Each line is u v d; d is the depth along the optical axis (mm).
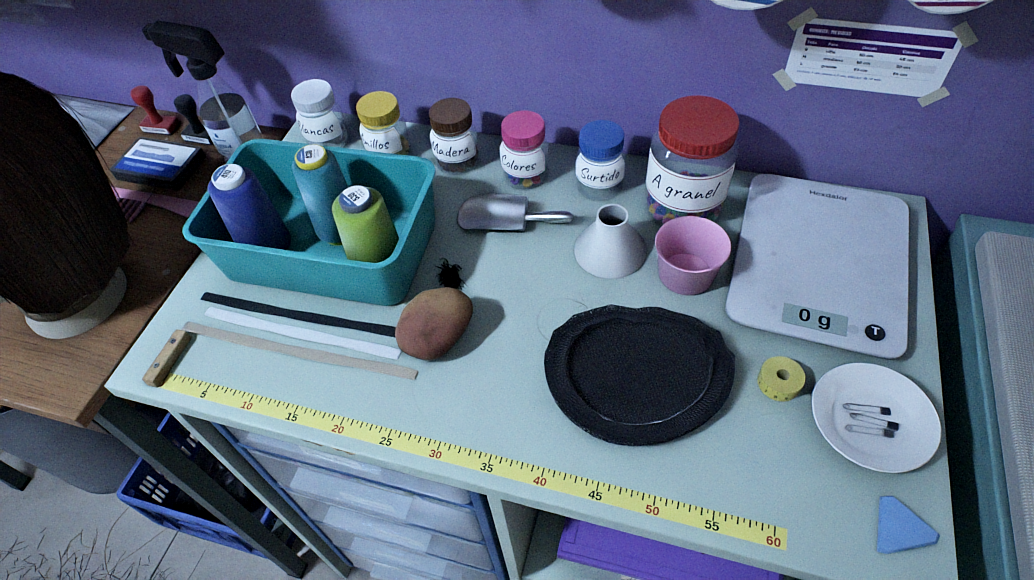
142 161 938
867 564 545
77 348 775
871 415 619
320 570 1387
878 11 636
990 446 609
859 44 664
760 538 563
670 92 769
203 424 833
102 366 758
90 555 1434
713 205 734
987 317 674
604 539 855
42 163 638
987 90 665
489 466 615
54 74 1061
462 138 809
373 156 756
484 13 757
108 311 798
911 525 557
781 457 603
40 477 1552
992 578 570
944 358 751
